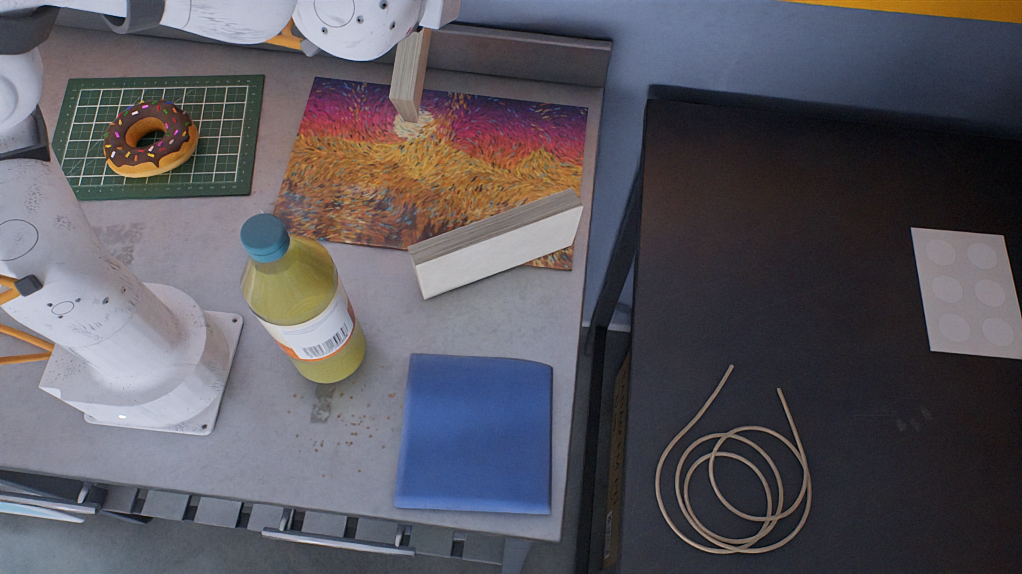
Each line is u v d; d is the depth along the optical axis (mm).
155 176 878
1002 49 836
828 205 879
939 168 904
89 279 552
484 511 722
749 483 738
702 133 921
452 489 718
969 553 713
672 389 778
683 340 802
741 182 891
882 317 818
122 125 864
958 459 752
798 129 926
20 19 374
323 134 907
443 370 769
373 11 501
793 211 875
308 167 886
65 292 537
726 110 937
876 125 931
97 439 746
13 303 530
